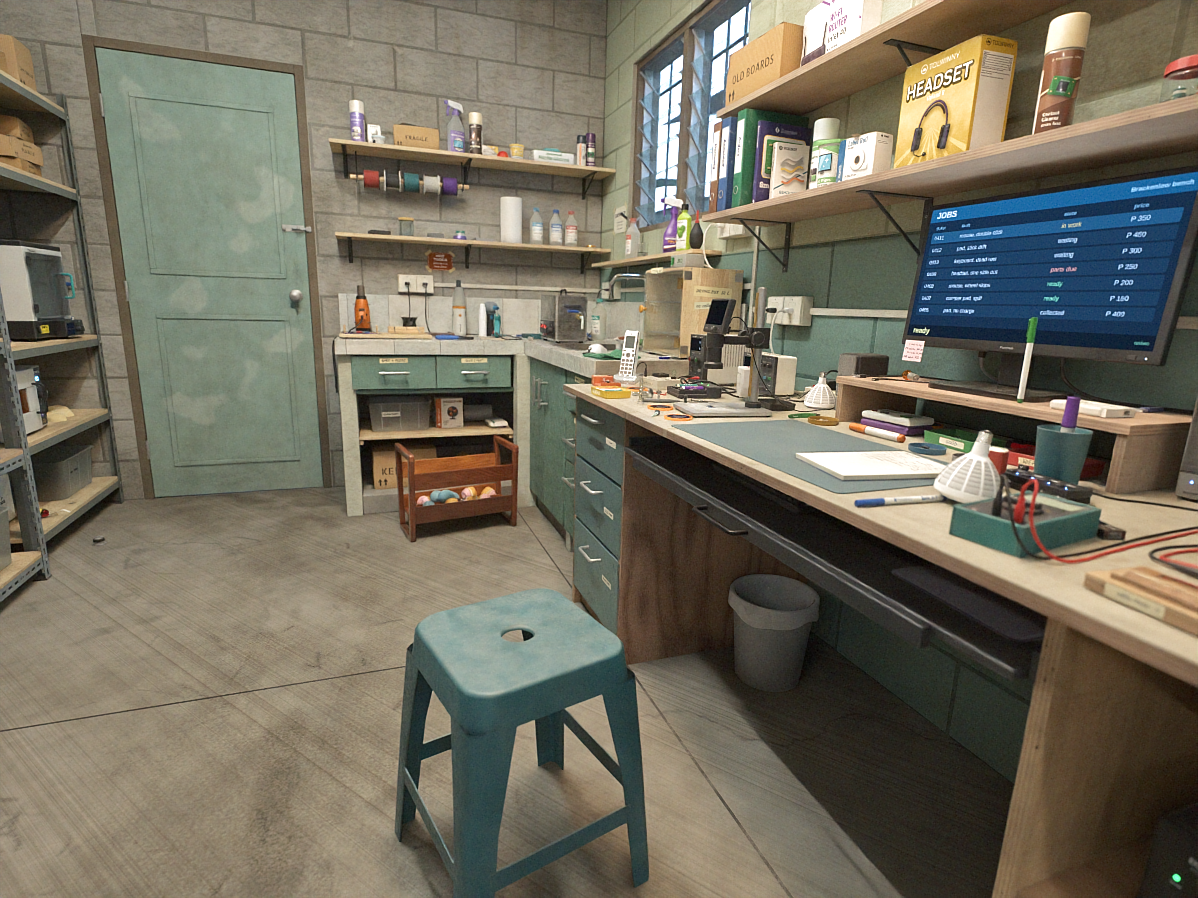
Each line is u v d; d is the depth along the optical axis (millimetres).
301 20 2918
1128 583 574
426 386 2931
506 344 3000
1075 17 1029
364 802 1286
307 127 3015
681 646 1858
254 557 2469
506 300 3499
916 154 1335
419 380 2915
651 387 1963
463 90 3211
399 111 3134
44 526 2371
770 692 1697
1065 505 751
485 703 910
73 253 2817
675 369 2210
